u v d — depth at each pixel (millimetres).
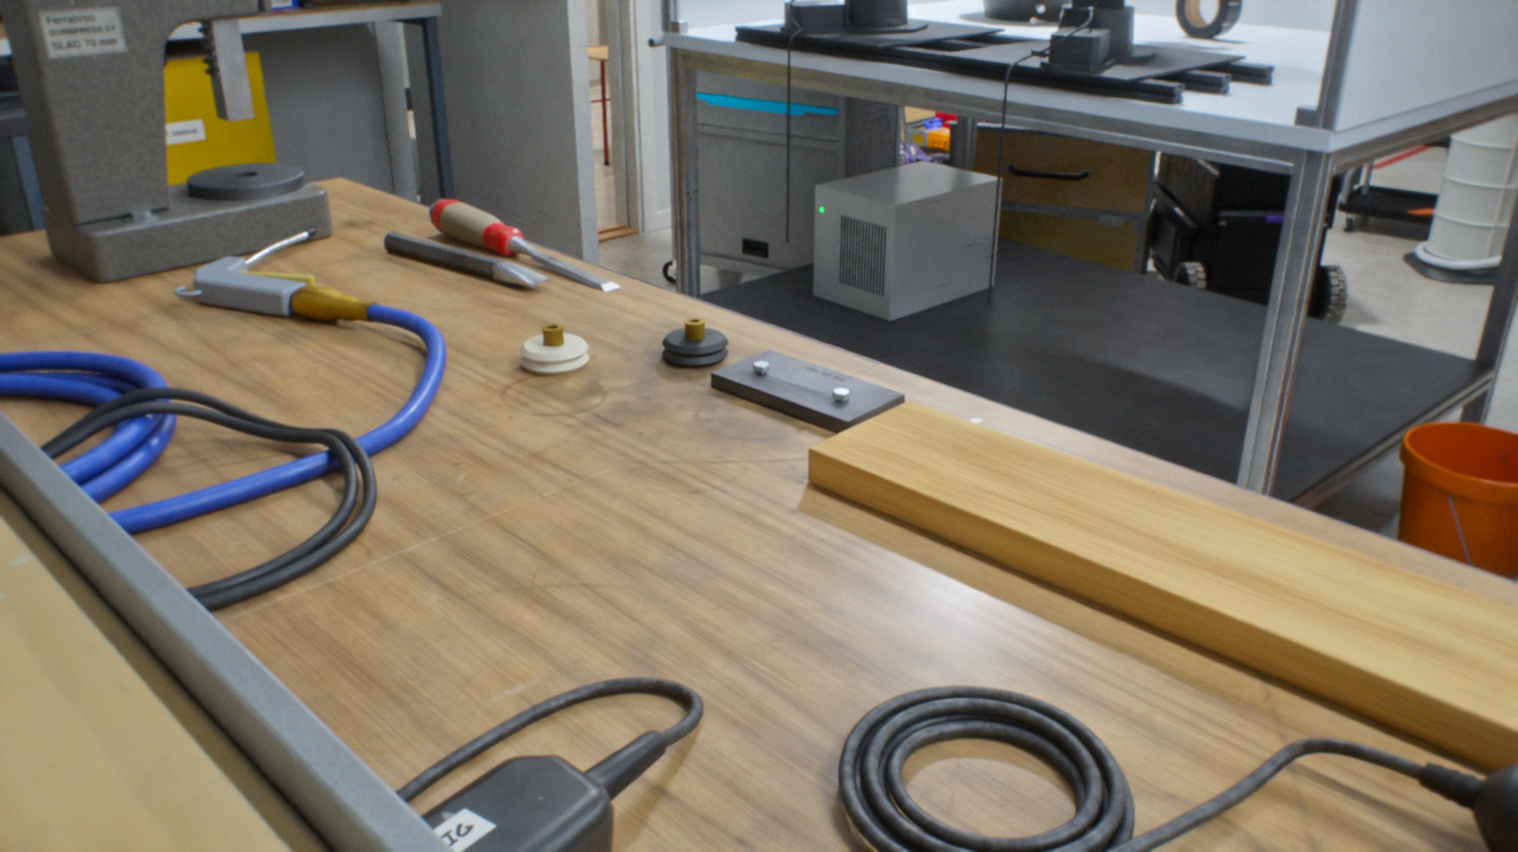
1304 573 578
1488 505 2099
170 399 755
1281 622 541
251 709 156
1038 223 3829
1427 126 2014
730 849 447
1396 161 5552
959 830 439
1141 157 3581
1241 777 482
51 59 993
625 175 4427
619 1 4189
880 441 710
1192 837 452
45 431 776
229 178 1152
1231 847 448
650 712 519
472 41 3346
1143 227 3712
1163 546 601
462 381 850
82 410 806
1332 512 2556
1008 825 458
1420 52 1866
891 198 2871
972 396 826
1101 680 539
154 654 183
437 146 3314
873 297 2948
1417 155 5667
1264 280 3540
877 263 2906
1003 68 2160
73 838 146
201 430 777
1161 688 534
